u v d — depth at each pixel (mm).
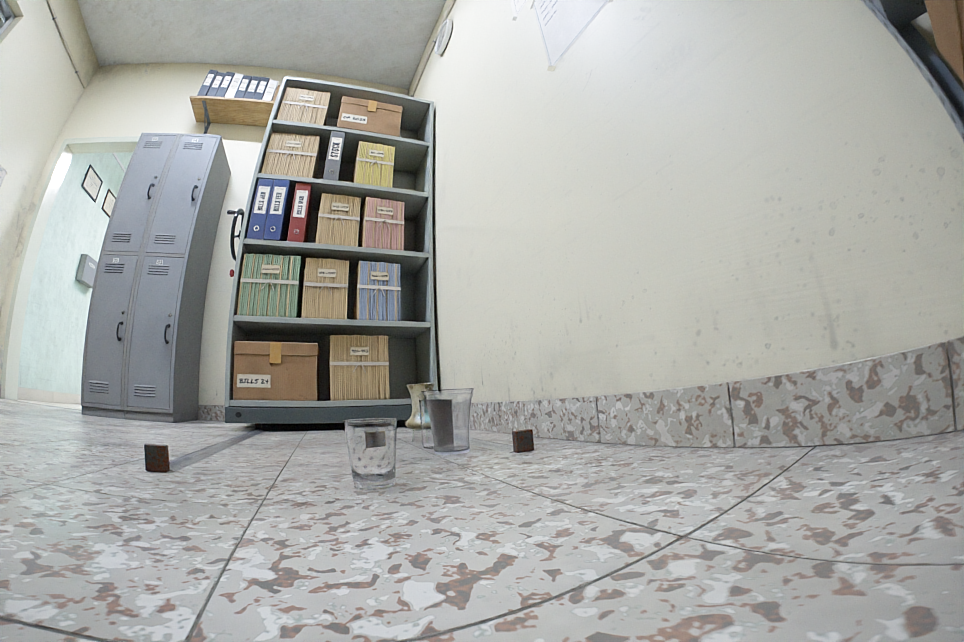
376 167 1792
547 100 953
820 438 342
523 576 190
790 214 403
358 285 1601
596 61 761
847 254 335
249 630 109
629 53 663
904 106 242
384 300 1643
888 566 92
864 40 263
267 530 251
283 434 1175
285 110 1636
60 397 1761
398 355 1883
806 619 88
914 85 222
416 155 2040
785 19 358
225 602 127
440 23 2296
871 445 274
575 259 829
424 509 343
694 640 102
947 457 159
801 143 378
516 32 1149
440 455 712
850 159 320
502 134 1206
